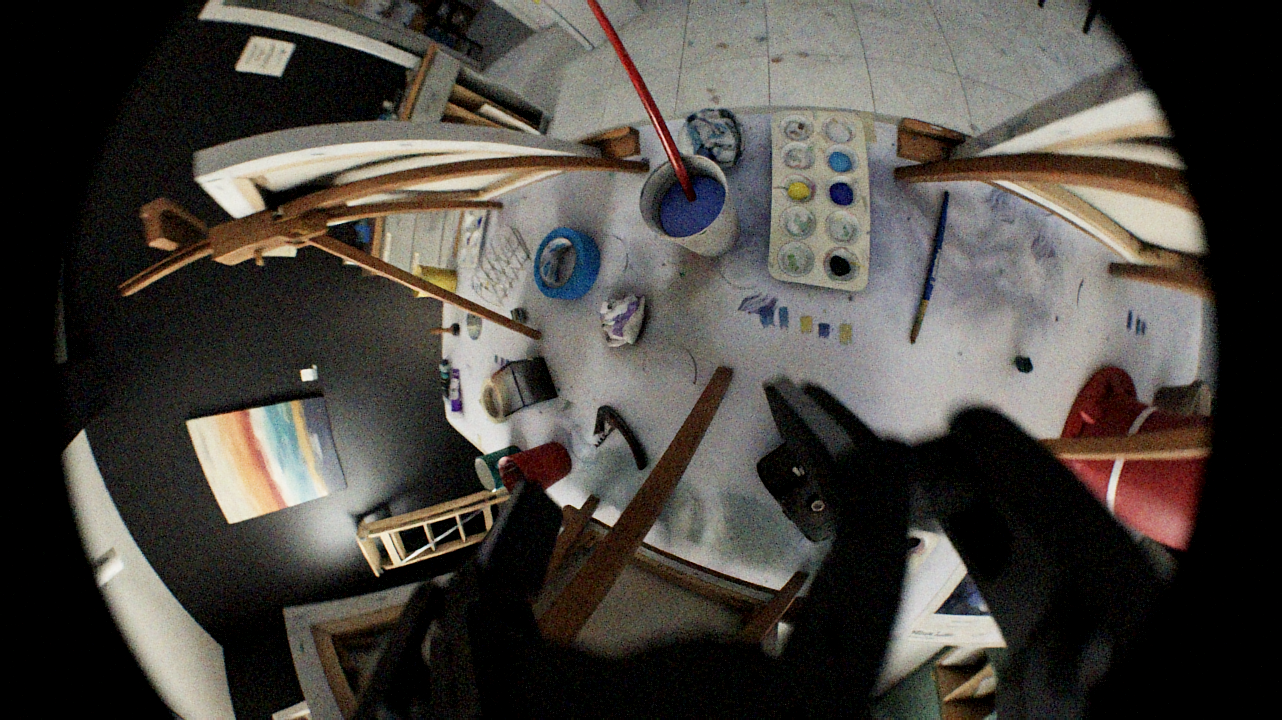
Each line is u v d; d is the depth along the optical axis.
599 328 0.430
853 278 0.239
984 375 0.170
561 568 0.284
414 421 1.463
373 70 0.604
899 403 0.233
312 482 0.841
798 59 0.672
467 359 0.666
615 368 0.423
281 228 0.116
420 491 1.525
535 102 1.453
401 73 0.736
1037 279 0.112
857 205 0.222
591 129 1.244
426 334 1.456
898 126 0.144
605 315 0.370
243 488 0.471
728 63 0.827
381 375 1.235
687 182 0.240
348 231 0.894
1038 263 0.108
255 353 0.582
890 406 0.239
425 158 0.205
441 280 0.621
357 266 0.893
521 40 1.516
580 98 1.257
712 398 0.280
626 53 0.135
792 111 0.232
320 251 0.794
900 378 0.231
